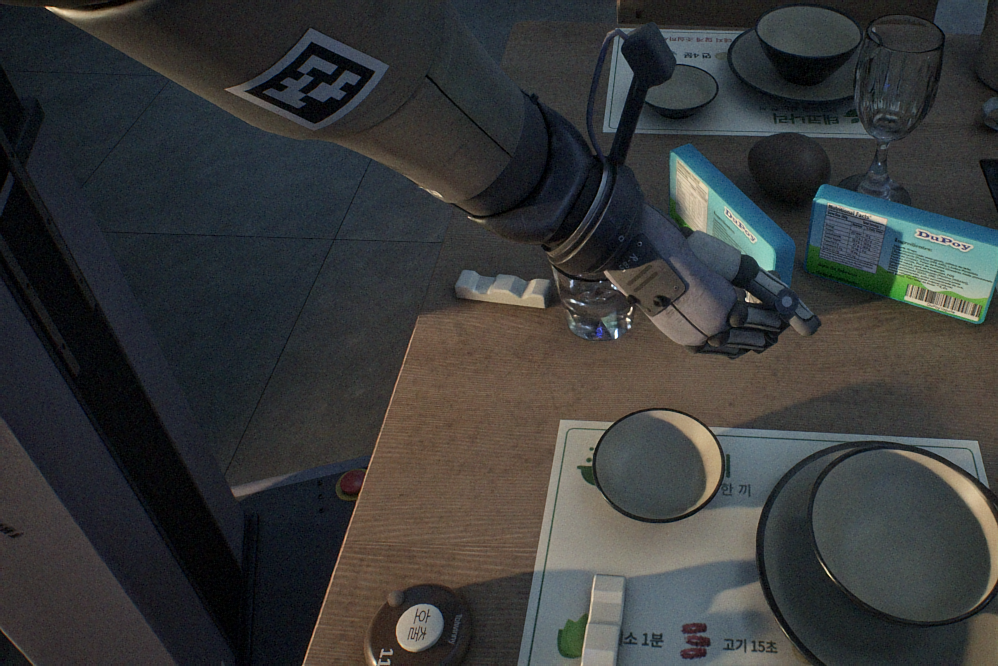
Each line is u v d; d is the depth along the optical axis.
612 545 0.572
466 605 0.529
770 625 0.536
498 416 0.644
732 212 0.697
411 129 0.295
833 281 0.753
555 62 1.001
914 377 0.678
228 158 2.103
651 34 0.447
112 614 0.774
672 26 1.066
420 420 0.640
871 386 0.671
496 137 0.377
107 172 2.055
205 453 1.010
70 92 2.289
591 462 0.616
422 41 0.253
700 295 0.496
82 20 0.198
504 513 0.587
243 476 1.480
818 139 0.903
